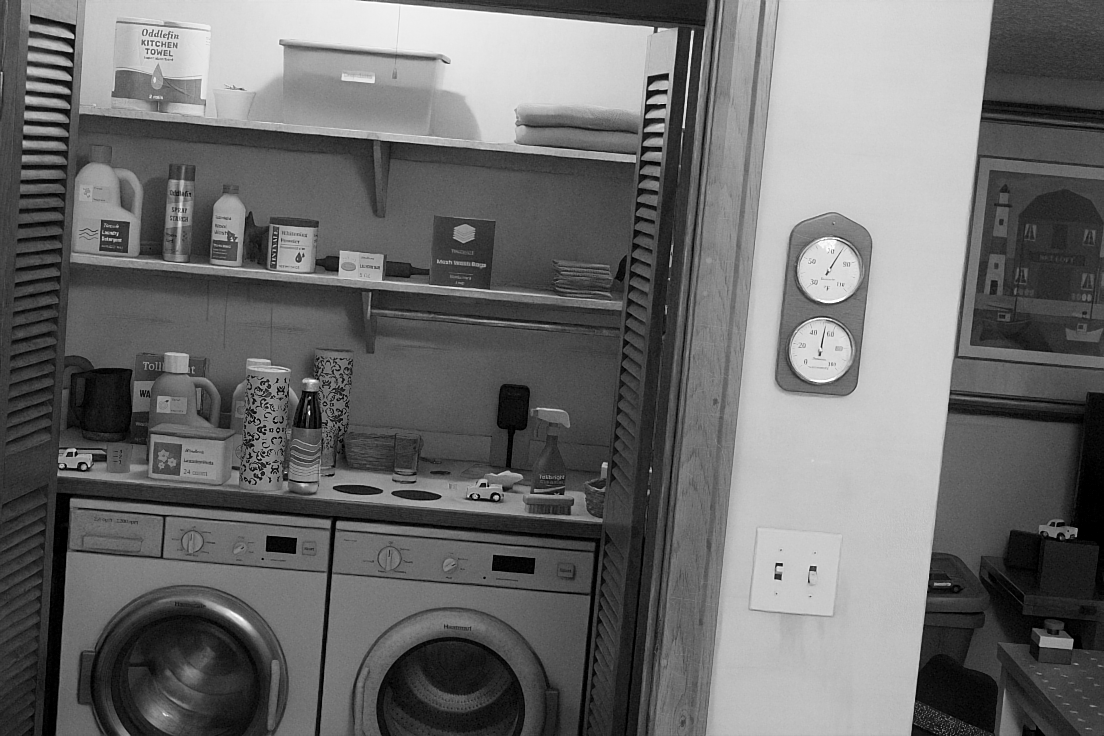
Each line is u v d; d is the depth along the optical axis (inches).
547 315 198.52
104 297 197.84
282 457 172.89
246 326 198.33
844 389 99.11
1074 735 133.00
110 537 170.98
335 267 189.94
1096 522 185.87
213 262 184.26
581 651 173.18
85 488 170.03
